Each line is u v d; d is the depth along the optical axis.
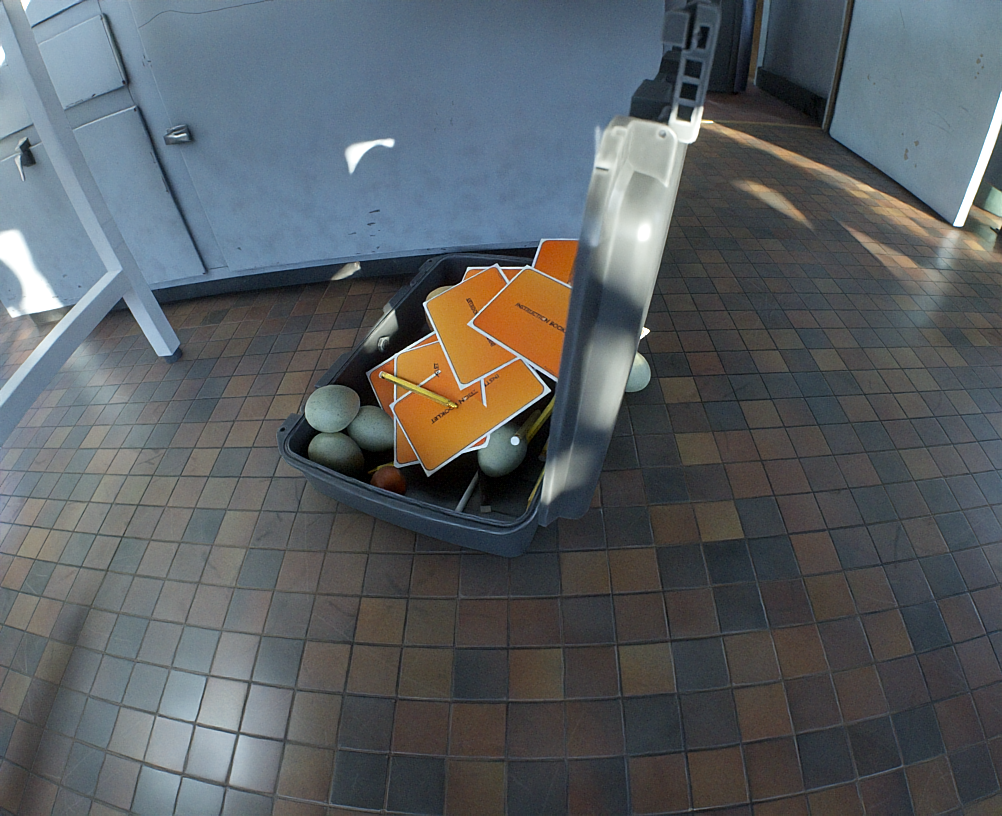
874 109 1.288
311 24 0.626
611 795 0.368
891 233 1.030
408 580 0.540
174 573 0.557
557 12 0.618
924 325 0.774
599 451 0.358
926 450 0.584
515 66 0.678
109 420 0.777
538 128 0.748
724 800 0.350
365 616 0.512
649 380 0.701
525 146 0.771
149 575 0.555
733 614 0.475
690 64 0.221
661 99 0.277
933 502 0.526
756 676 0.425
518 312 0.678
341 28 0.633
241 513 0.619
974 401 0.633
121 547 0.586
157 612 0.518
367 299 0.955
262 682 0.460
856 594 0.465
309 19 0.620
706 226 1.070
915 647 0.410
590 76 0.684
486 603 0.515
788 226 1.060
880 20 1.134
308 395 0.773
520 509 0.587
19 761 0.370
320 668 0.471
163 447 0.718
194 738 0.414
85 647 0.481
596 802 0.365
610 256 0.248
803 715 0.390
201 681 0.459
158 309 0.820
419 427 0.634
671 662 0.449
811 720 0.385
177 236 0.886
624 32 0.633
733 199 1.174
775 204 1.149
